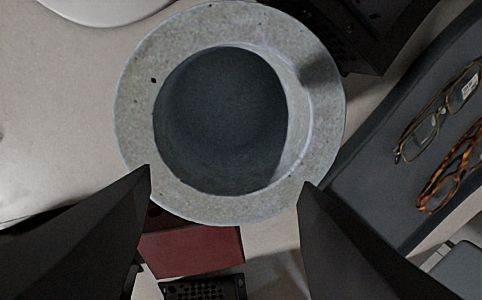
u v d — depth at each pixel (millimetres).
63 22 144
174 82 136
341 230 52
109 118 175
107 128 177
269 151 141
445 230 304
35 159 174
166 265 171
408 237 278
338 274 51
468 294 505
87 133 175
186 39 86
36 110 161
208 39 87
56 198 190
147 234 158
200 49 88
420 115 213
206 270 178
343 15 116
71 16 137
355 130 213
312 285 61
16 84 152
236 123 165
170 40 85
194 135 163
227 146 170
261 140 160
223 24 86
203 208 112
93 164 185
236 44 93
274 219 233
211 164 141
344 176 221
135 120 93
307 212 70
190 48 87
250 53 130
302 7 124
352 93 200
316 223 63
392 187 238
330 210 60
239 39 89
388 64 130
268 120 167
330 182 203
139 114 93
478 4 176
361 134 200
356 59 138
